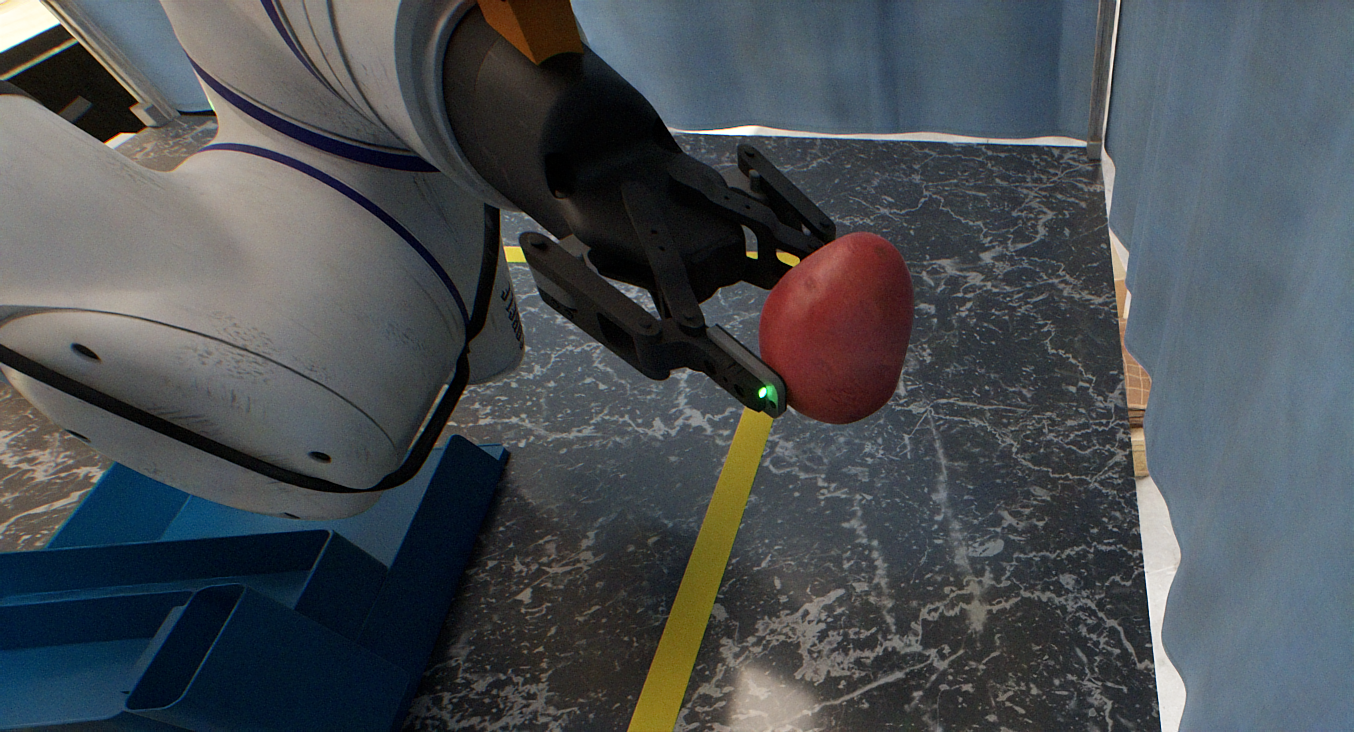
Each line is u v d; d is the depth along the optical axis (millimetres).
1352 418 203
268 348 232
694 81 737
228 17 233
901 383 551
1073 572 453
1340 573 197
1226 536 303
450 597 425
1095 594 444
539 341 567
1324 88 238
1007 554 460
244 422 233
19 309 199
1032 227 687
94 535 406
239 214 241
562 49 227
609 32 708
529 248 226
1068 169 755
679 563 448
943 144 779
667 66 723
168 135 738
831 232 292
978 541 465
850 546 459
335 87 238
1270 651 250
